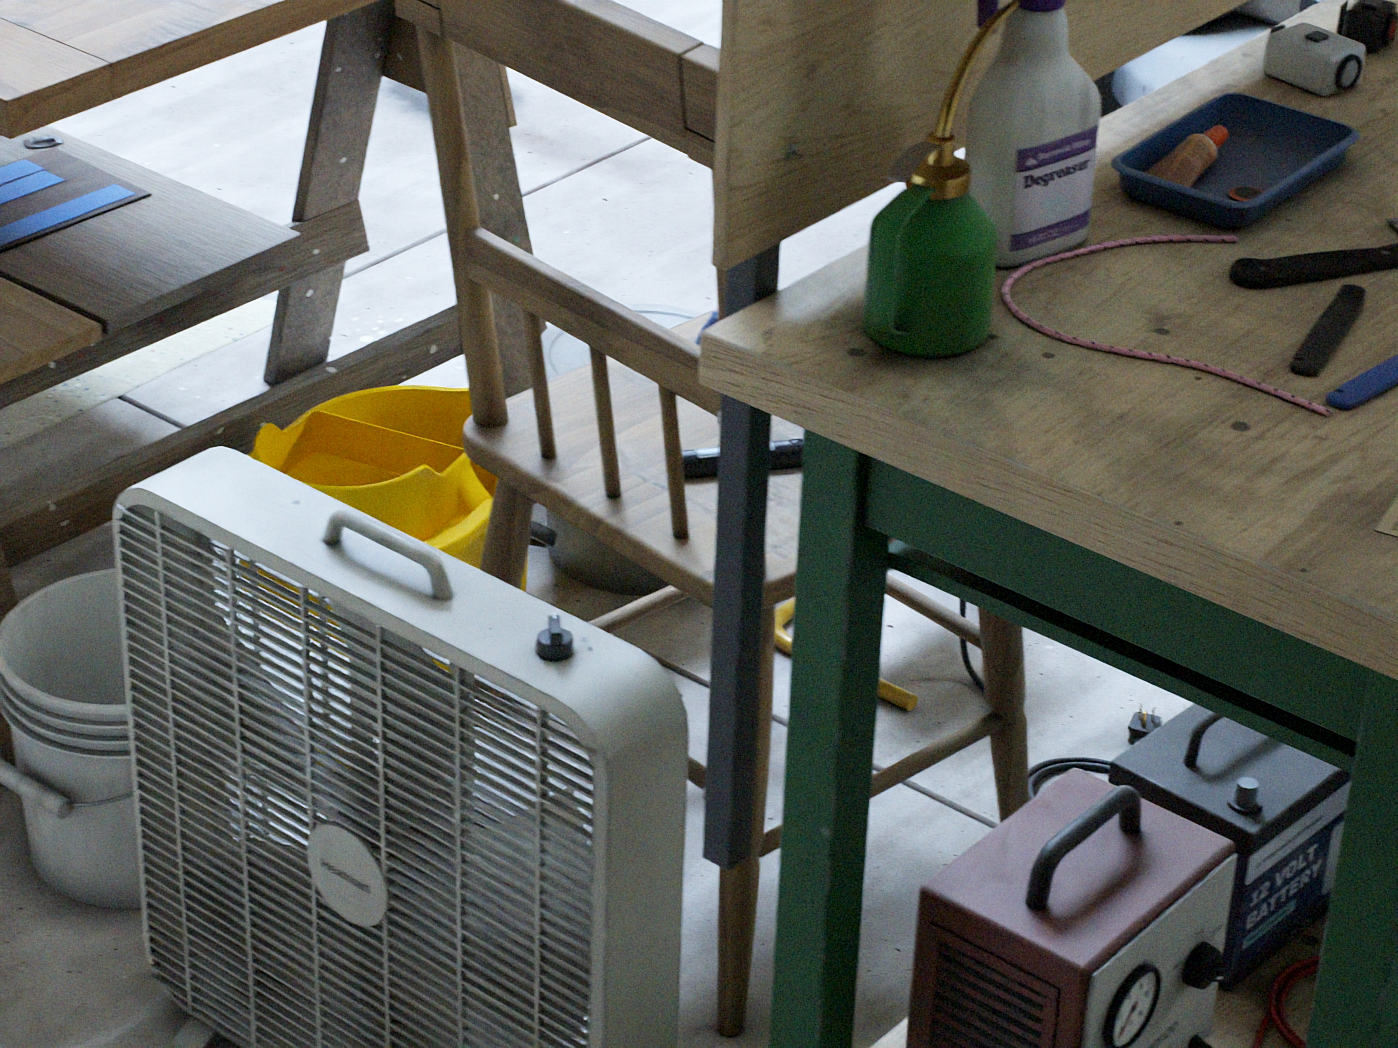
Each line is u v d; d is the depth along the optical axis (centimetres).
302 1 279.3
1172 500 174.2
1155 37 219.6
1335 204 208.5
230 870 258.6
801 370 186.0
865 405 183.2
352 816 240.2
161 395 365.4
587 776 220.0
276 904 252.4
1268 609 169.6
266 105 438.2
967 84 202.1
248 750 247.1
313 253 354.5
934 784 303.6
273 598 236.3
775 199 189.4
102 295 331.4
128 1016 270.3
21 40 267.3
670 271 397.7
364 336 379.7
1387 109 222.5
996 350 188.9
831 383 184.7
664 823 227.0
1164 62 427.7
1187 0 221.3
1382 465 178.3
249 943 256.8
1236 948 237.4
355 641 231.6
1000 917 216.1
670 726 223.2
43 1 275.0
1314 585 167.1
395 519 288.4
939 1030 223.0
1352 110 222.2
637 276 396.2
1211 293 196.5
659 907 230.7
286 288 359.5
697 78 223.3
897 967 279.4
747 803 215.7
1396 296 197.0
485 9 240.2
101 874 280.9
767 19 182.0
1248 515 173.0
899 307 186.4
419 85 344.1
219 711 247.2
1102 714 315.0
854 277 196.8
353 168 354.1
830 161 192.6
